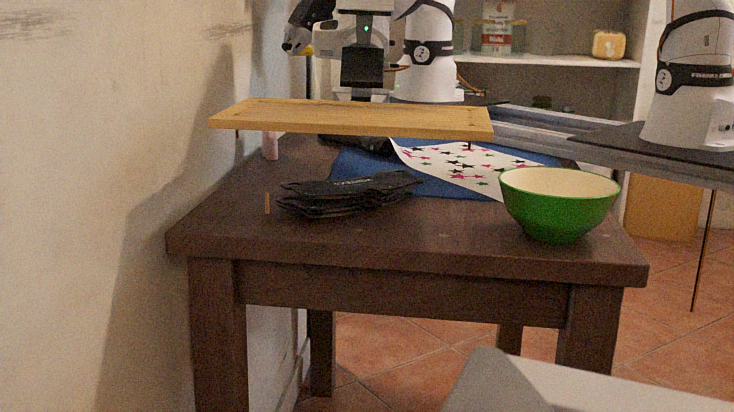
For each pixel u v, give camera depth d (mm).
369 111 895
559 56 2977
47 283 646
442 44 1578
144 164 840
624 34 3039
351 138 1304
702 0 1151
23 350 614
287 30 1306
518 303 858
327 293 888
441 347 2121
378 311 886
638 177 3058
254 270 891
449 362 2036
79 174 691
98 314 748
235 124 818
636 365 2045
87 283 720
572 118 1481
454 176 1130
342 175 1127
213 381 927
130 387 838
